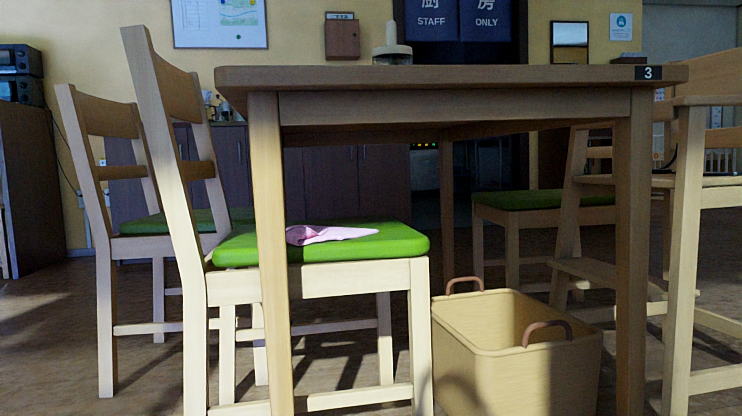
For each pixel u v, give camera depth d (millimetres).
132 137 1472
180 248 733
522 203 1403
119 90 3204
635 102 781
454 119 727
